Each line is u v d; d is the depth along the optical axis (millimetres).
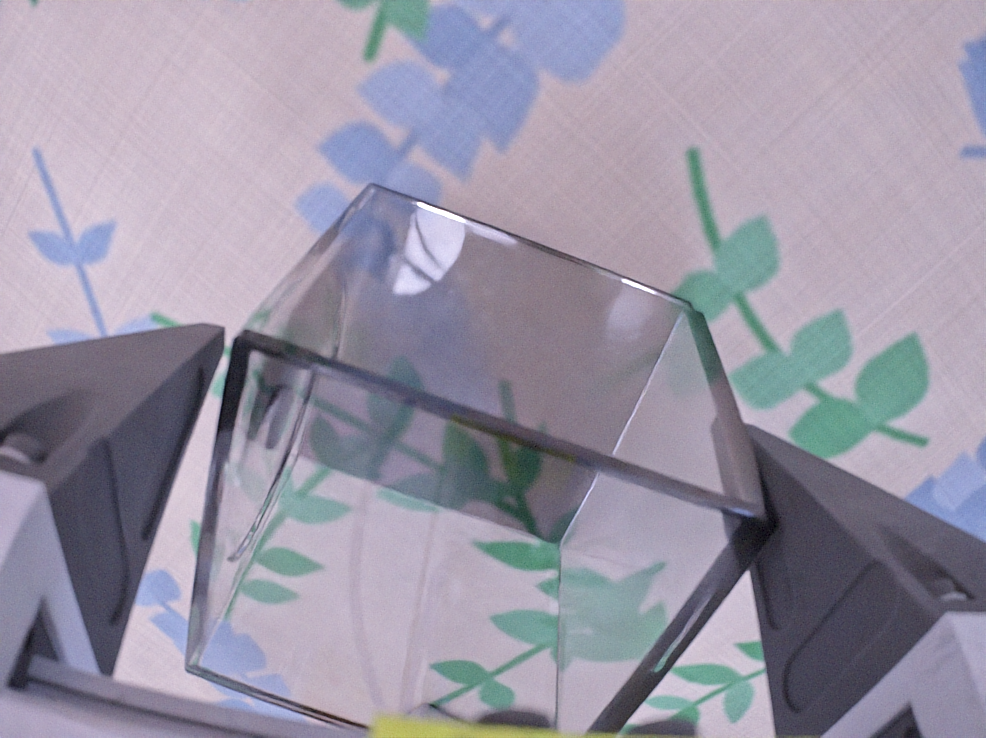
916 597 76
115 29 148
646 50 144
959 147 146
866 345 171
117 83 154
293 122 157
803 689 94
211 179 164
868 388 176
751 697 234
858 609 87
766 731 243
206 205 167
